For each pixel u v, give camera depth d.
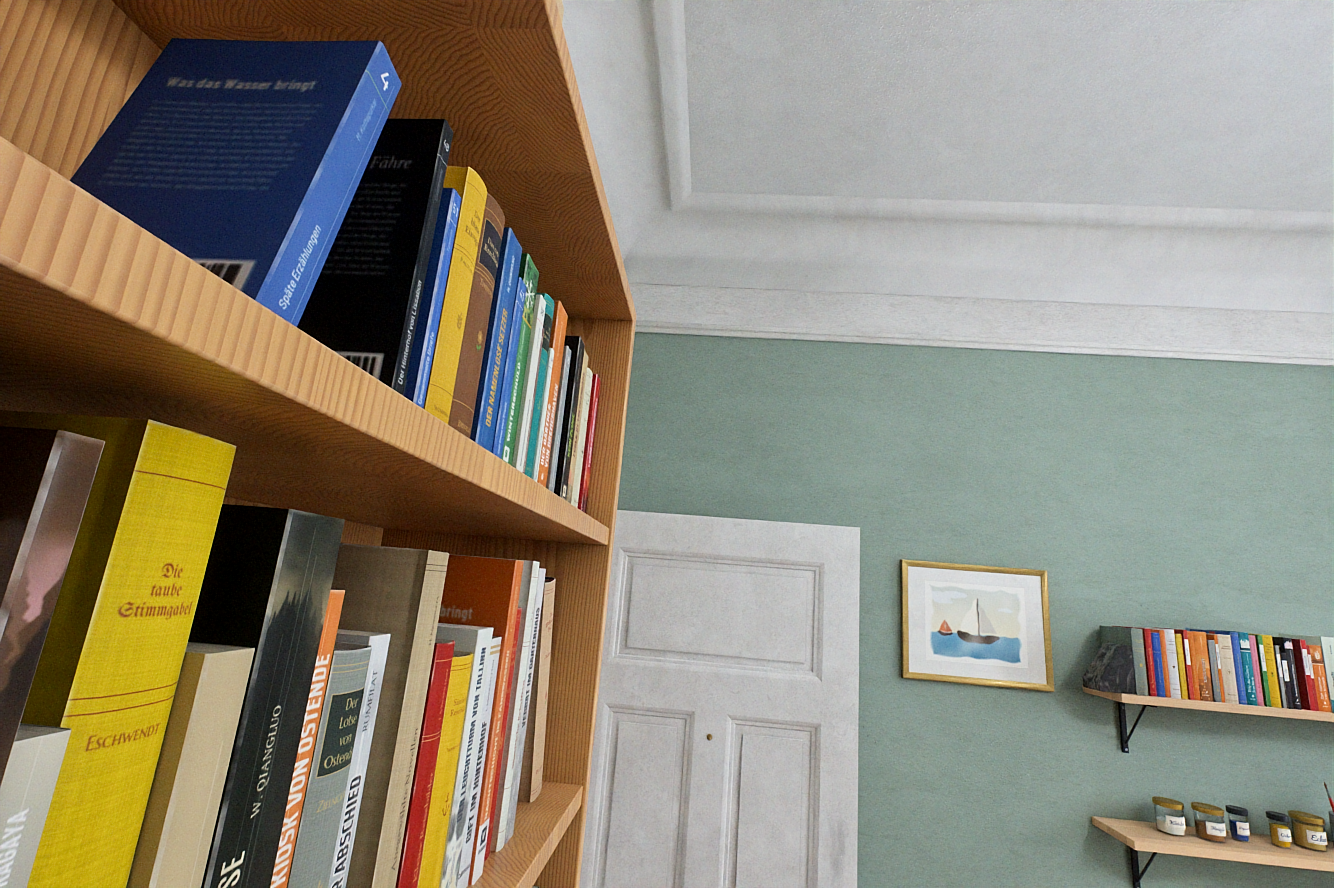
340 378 0.204
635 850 1.806
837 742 1.833
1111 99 1.646
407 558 0.365
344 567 0.366
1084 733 1.967
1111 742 1.956
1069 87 1.620
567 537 0.671
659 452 2.275
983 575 2.086
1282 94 1.589
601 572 0.747
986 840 1.914
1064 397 2.228
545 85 0.442
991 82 1.625
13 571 0.141
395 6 0.390
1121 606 2.050
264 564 0.227
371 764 0.339
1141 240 2.200
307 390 0.188
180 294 0.142
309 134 0.250
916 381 2.277
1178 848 1.707
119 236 0.127
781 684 1.881
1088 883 1.870
